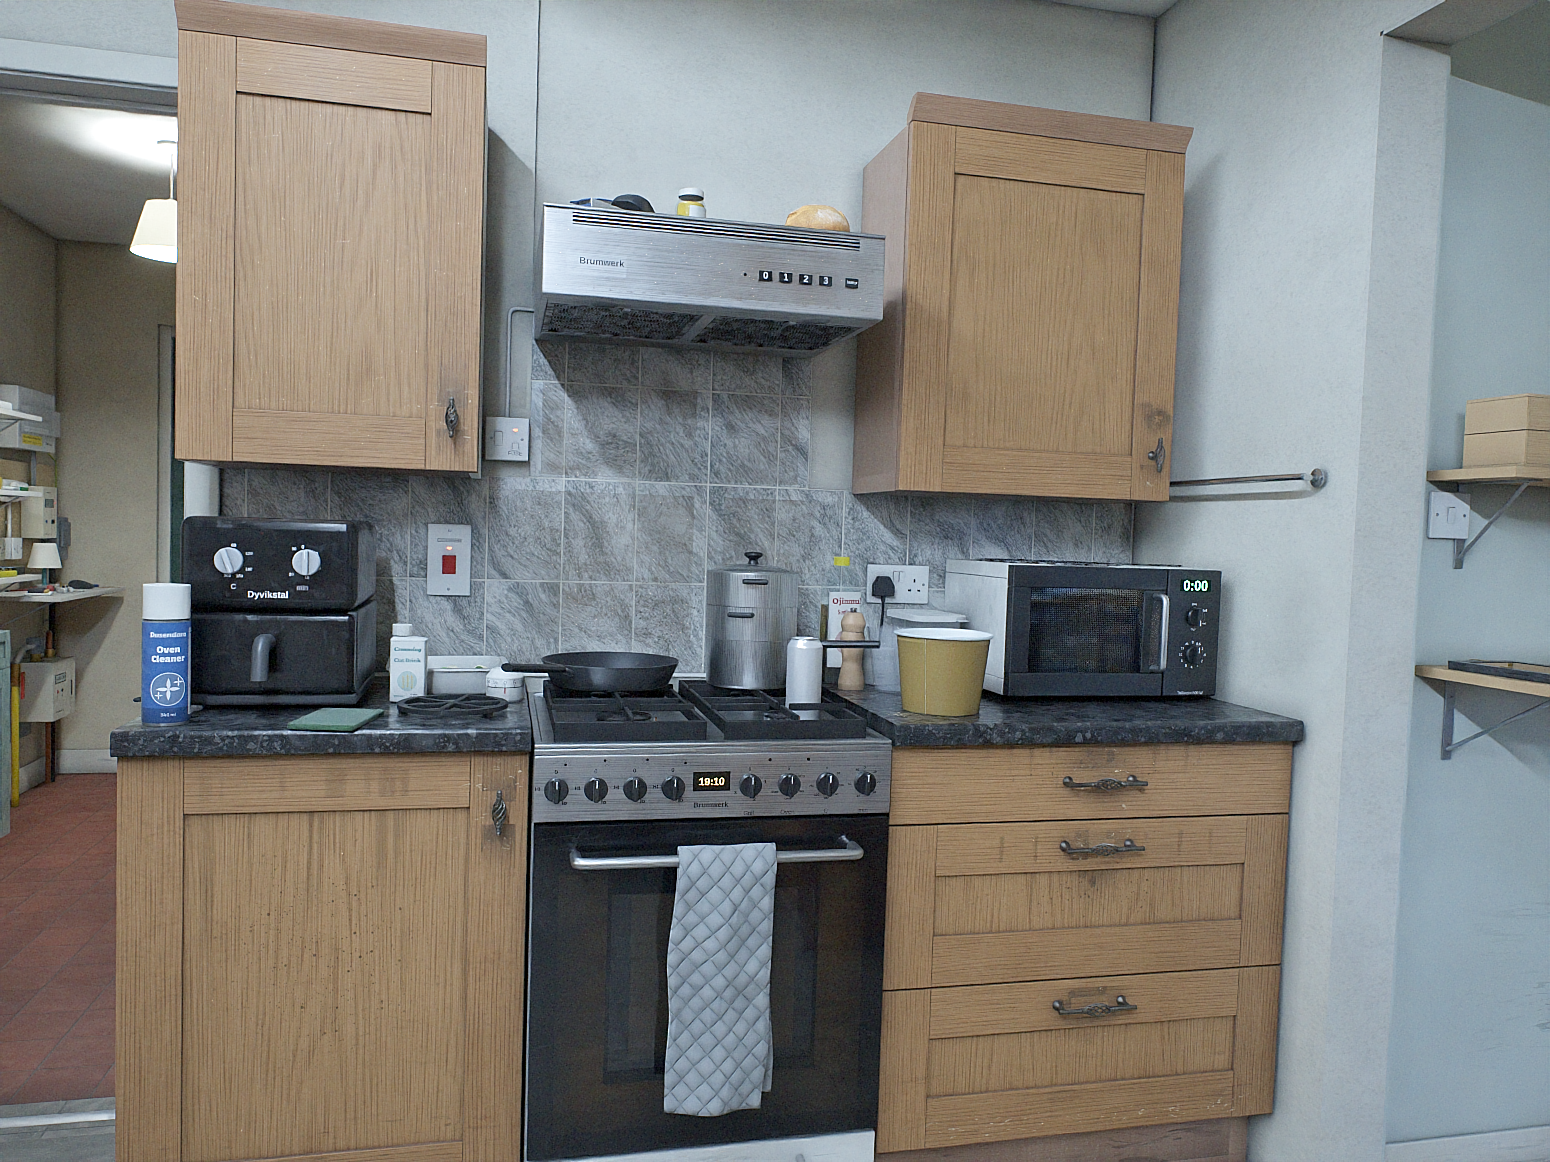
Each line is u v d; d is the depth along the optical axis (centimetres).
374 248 194.5
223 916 167.9
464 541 228.0
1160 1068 206.7
